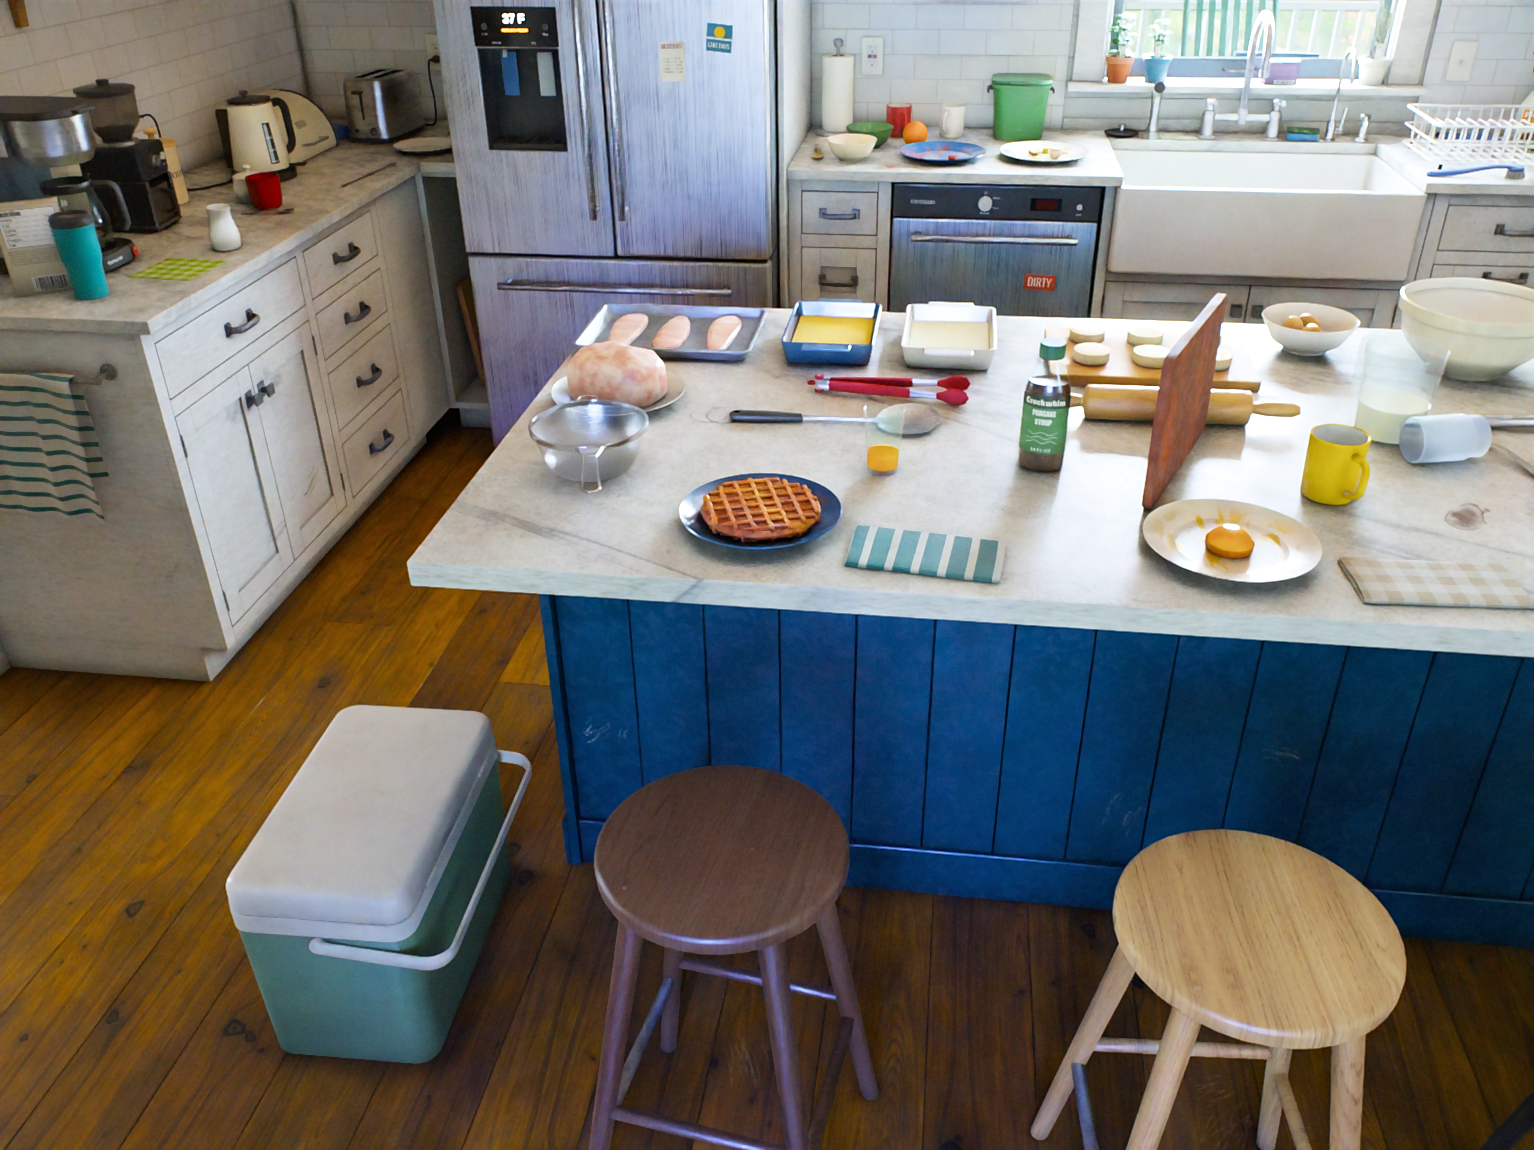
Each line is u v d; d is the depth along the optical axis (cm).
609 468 186.3
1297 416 208.3
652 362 211.3
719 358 232.8
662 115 345.2
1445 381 220.7
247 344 300.2
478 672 307.9
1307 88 389.3
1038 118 392.9
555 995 221.6
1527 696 203.6
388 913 191.2
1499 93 389.1
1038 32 398.4
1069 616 159.7
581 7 334.0
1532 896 223.7
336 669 309.7
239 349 296.9
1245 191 352.1
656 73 339.8
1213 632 158.0
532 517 180.4
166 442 272.6
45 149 270.0
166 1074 208.3
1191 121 404.8
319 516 340.4
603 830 163.1
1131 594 160.3
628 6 332.2
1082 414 210.0
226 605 297.8
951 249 374.5
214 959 229.7
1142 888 153.1
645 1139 196.9
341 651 316.6
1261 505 181.0
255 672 309.0
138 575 292.2
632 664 225.5
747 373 227.8
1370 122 398.0
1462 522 175.8
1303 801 220.2
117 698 300.3
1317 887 153.0
